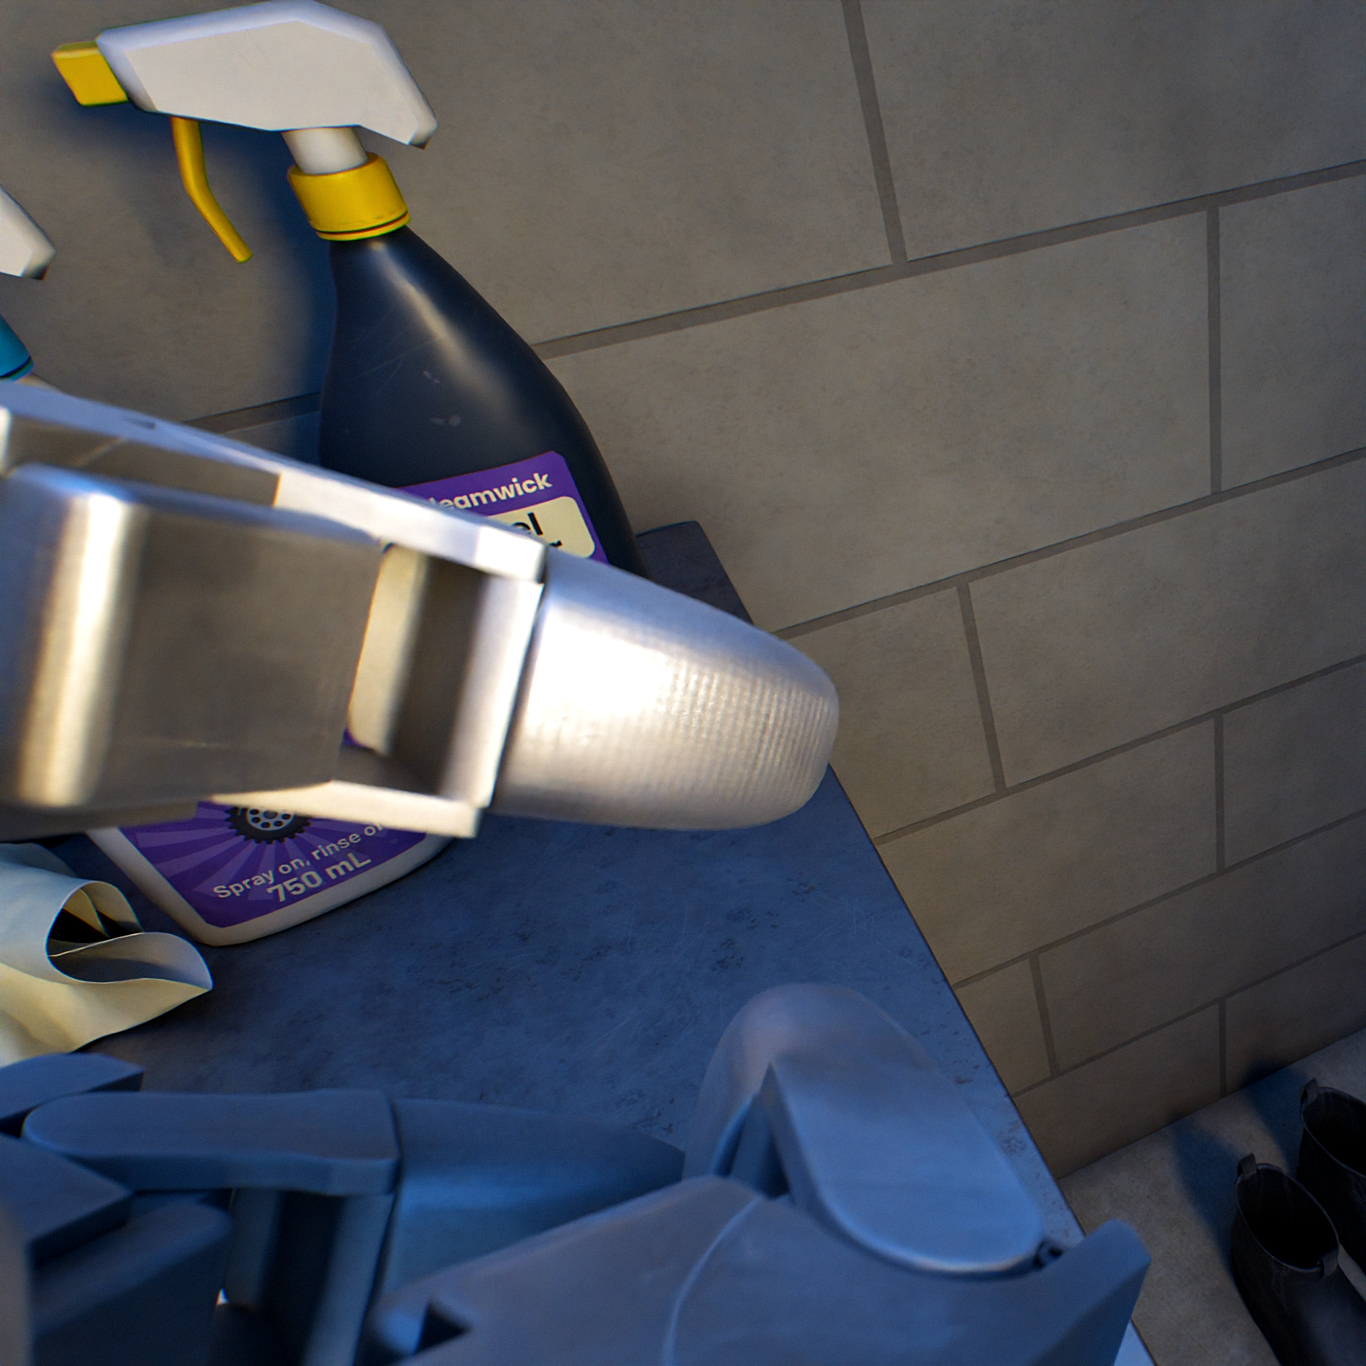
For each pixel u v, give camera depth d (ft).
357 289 1.426
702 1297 0.189
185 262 1.719
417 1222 0.362
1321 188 2.509
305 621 0.275
